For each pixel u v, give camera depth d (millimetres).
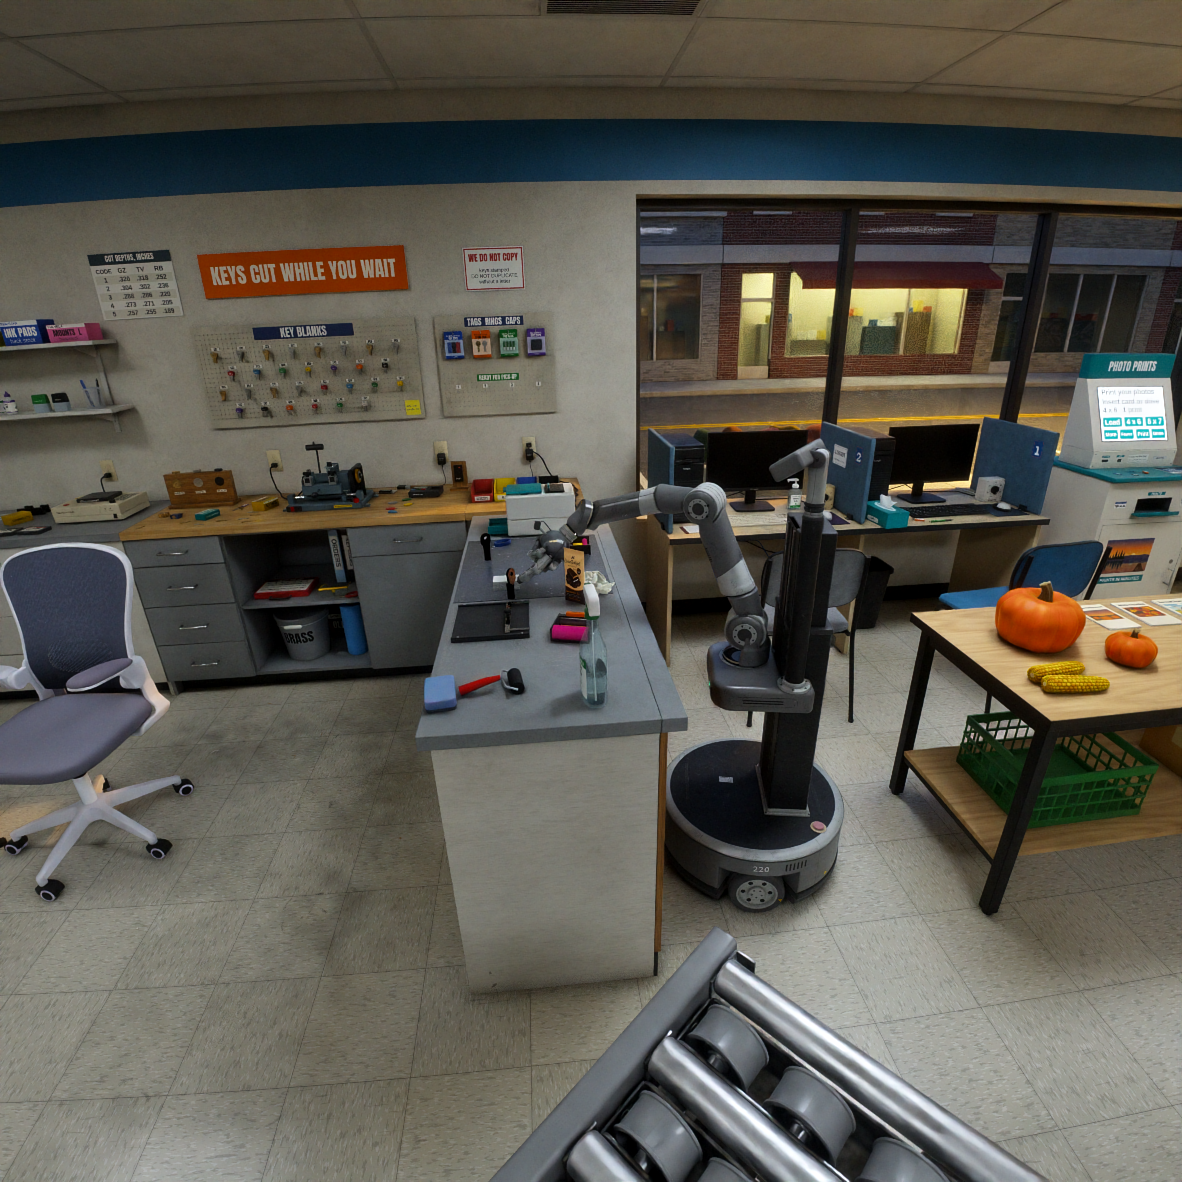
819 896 2015
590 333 3292
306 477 3049
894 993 1706
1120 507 3290
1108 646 1826
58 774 1927
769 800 1992
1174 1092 1423
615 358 3352
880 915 1939
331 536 3259
